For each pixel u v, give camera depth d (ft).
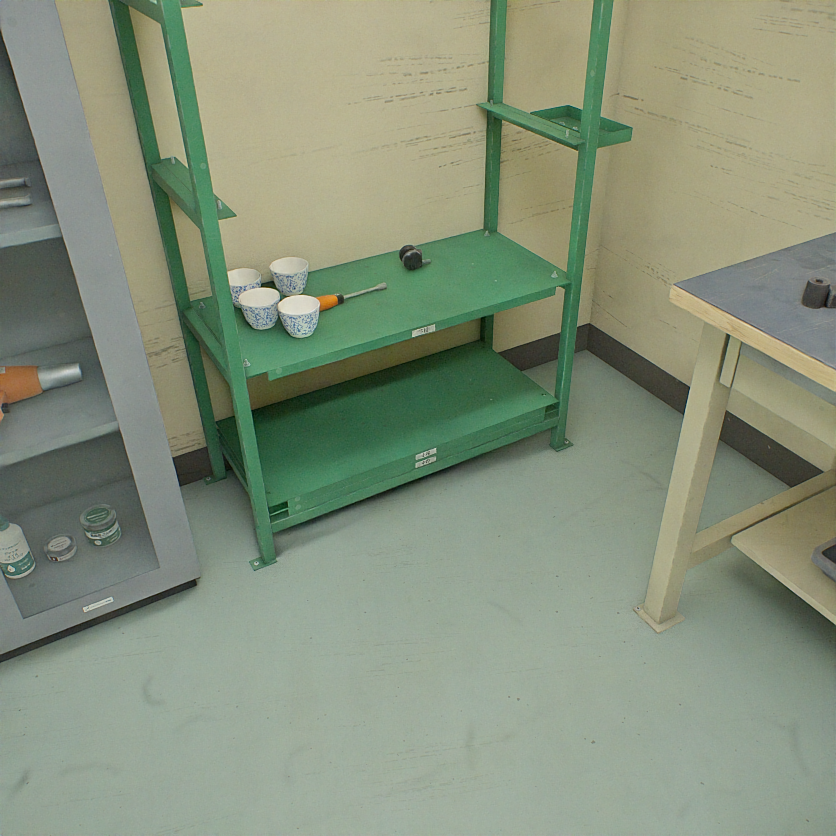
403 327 5.957
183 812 4.793
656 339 7.963
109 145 5.507
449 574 6.282
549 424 7.277
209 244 4.830
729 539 5.736
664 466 7.308
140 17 5.221
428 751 5.075
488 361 7.762
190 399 6.809
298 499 6.236
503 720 5.242
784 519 5.818
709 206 6.895
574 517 6.783
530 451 7.520
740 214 6.642
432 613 5.970
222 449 7.060
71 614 5.618
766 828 4.663
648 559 6.377
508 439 7.099
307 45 5.826
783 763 4.980
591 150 5.924
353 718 5.273
